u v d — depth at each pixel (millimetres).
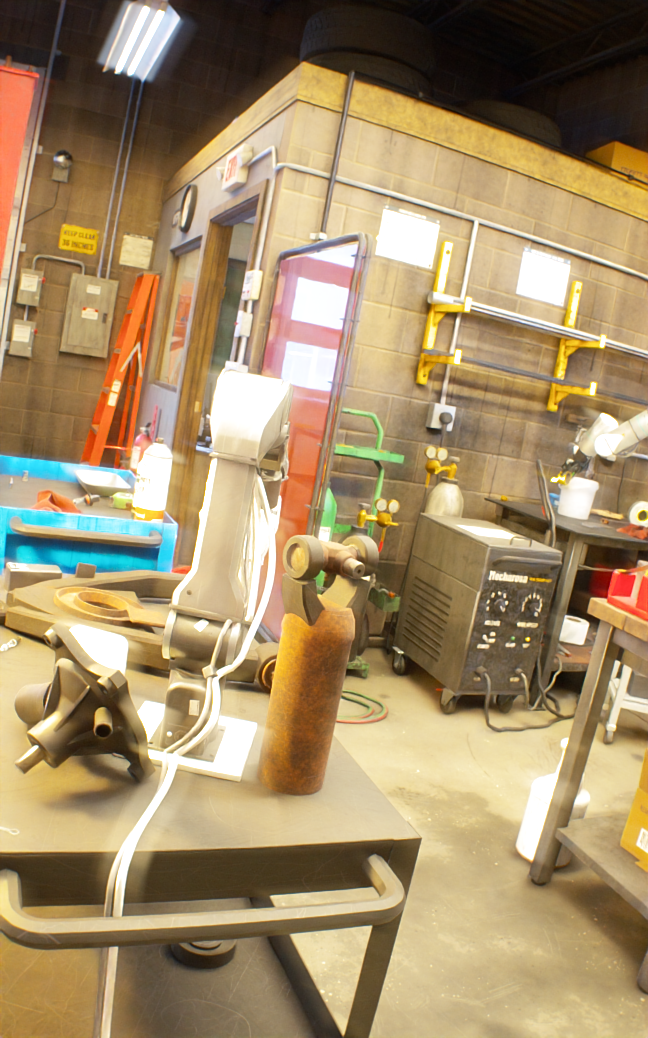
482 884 2201
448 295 3784
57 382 6392
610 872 1987
